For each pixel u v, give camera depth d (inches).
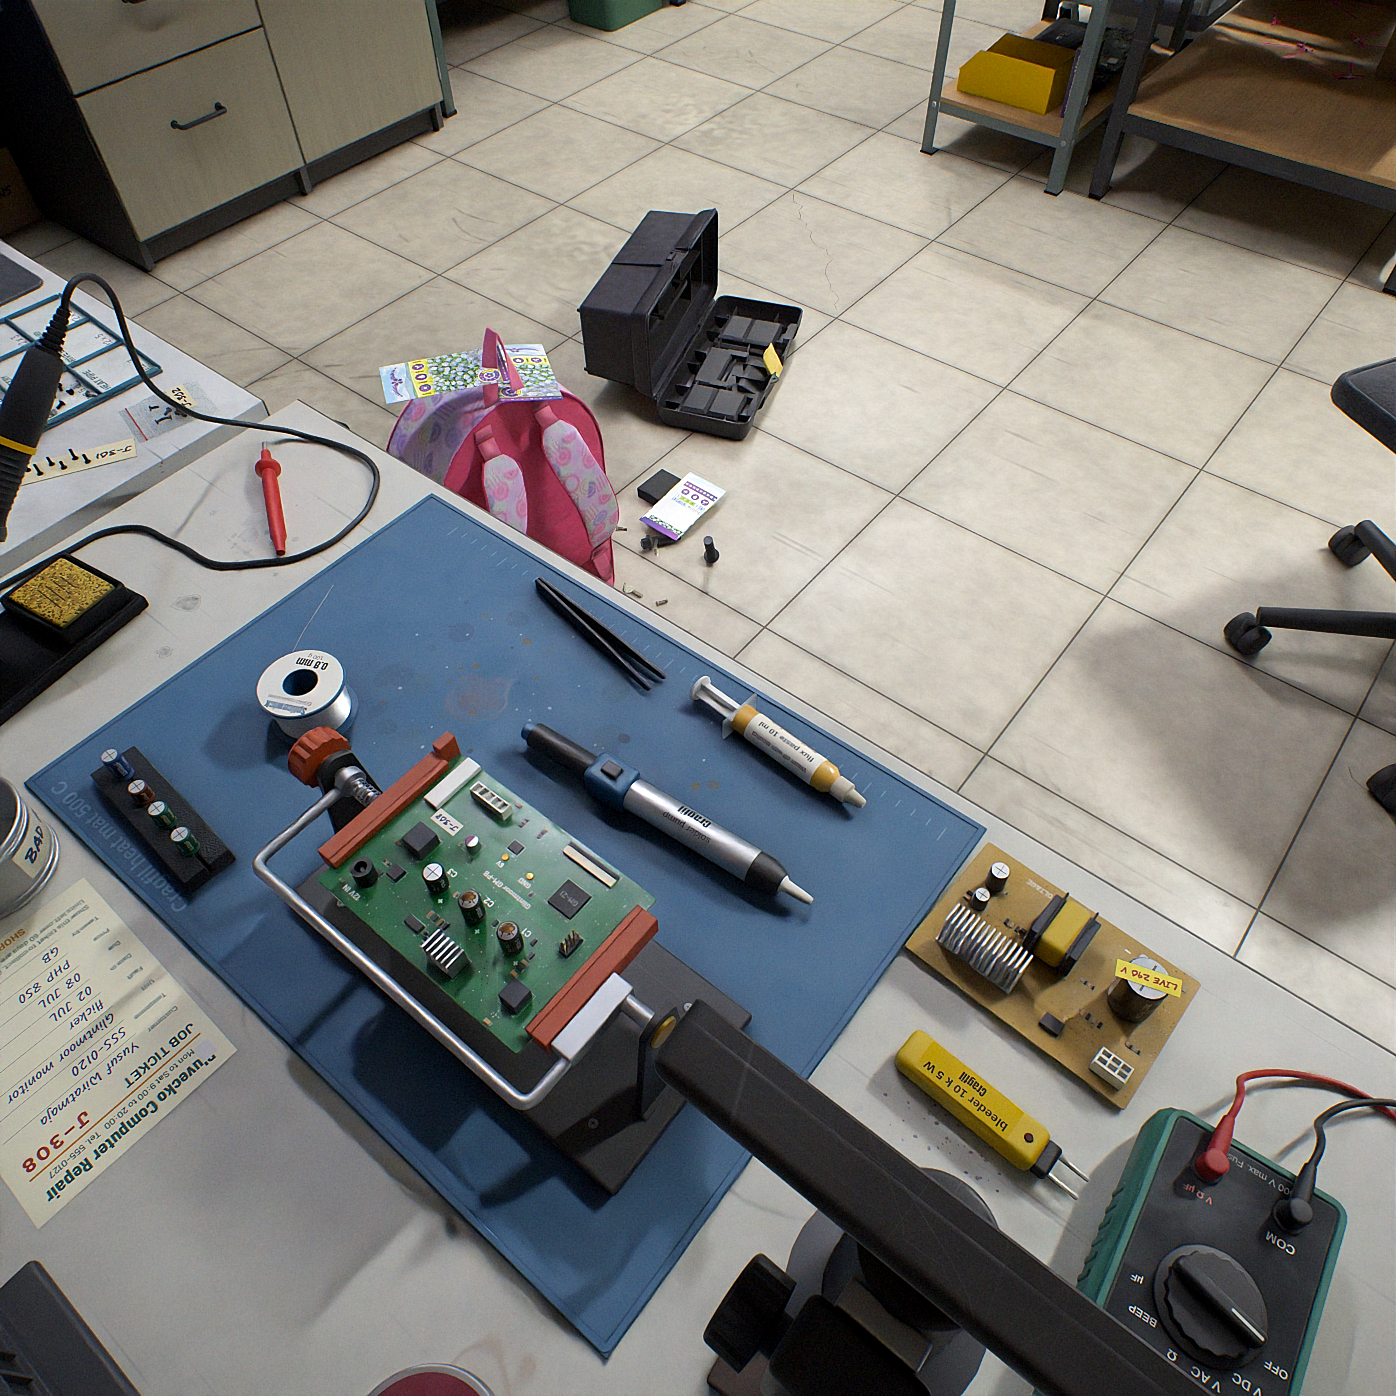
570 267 92.20
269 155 94.39
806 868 22.44
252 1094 19.73
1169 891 54.07
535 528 58.97
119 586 26.64
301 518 29.63
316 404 80.36
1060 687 62.46
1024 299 88.29
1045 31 107.25
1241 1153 17.55
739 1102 8.01
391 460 31.17
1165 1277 16.33
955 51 120.15
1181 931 21.57
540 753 24.37
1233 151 88.86
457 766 20.34
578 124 109.60
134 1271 17.91
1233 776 58.41
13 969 21.30
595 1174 18.36
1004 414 78.69
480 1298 17.60
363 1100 19.53
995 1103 18.87
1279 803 57.29
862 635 65.18
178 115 86.55
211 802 23.64
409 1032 20.32
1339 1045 20.08
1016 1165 18.63
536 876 18.84
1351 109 90.98
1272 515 71.52
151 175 87.20
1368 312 86.54
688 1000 20.29
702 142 106.76
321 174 101.23
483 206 99.09
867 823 23.11
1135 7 111.64
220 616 27.33
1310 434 76.84
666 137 107.54
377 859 19.09
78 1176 18.85
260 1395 16.79
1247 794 57.67
